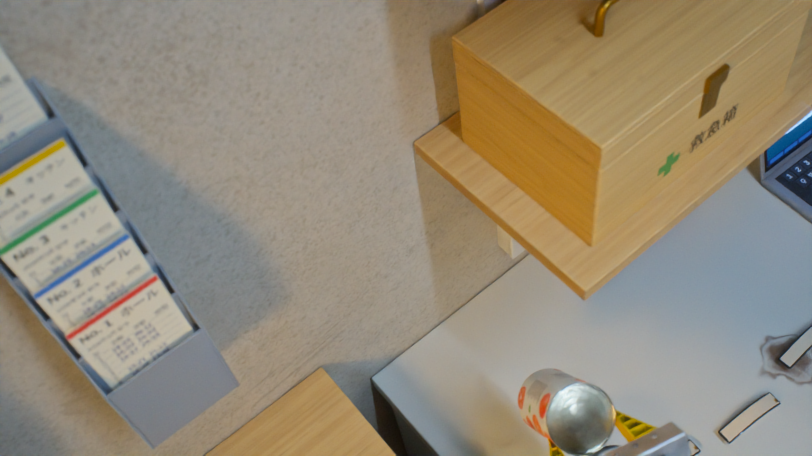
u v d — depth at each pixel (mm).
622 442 1153
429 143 962
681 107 785
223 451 1090
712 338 1223
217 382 821
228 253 884
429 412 1214
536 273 1324
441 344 1274
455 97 972
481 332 1277
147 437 803
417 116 948
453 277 1237
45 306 667
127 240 681
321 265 1005
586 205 812
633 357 1222
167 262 833
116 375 742
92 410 897
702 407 1166
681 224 1342
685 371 1200
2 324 746
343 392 1118
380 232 1042
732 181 1377
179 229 816
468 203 1136
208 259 870
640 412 1174
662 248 1321
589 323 1263
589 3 837
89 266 671
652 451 740
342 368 1190
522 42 817
